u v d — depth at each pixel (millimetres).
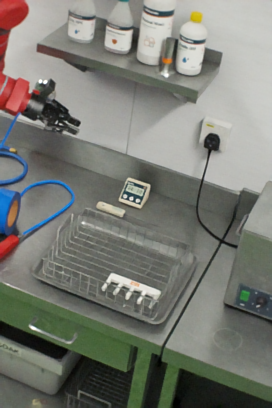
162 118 2428
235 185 2450
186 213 2492
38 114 2204
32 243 2281
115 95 2452
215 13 2174
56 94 2539
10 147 2647
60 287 2112
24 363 2600
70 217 2402
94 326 2076
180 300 2162
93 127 2549
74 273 2197
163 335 2045
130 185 2496
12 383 2680
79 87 2489
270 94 2239
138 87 2404
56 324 2174
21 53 2508
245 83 2253
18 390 2658
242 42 2188
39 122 2626
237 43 2196
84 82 2472
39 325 2205
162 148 2486
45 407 2614
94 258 2260
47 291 2126
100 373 2767
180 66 2155
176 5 2208
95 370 2778
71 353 2545
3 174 2542
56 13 2378
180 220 2459
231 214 2487
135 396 2209
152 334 2043
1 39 2112
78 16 2204
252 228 2009
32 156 2647
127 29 2176
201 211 2511
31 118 2218
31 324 2165
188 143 2438
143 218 2444
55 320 2167
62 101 2544
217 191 2463
